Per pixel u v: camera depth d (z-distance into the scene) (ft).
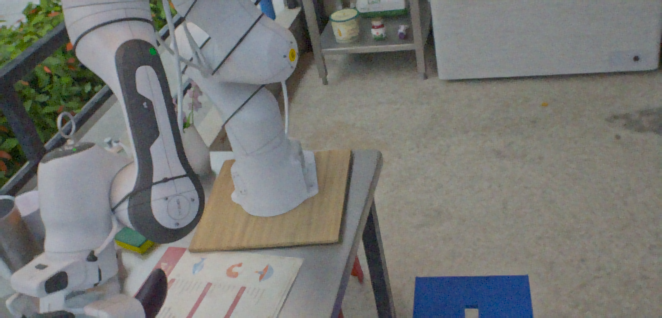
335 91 10.880
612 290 6.466
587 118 8.910
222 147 9.131
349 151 4.804
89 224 2.793
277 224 4.267
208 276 4.040
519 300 4.693
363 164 4.706
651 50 9.176
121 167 2.945
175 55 3.283
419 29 10.108
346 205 4.358
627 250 6.852
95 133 11.299
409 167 8.762
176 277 4.087
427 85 10.466
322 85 11.140
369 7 11.242
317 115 10.346
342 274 3.838
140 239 4.349
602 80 9.617
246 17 3.621
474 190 8.117
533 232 7.328
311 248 4.074
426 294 4.905
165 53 13.642
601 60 9.436
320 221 4.209
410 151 9.061
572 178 7.954
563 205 7.595
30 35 11.838
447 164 8.658
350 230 4.144
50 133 11.380
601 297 6.422
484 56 9.841
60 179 2.725
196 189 2.800
